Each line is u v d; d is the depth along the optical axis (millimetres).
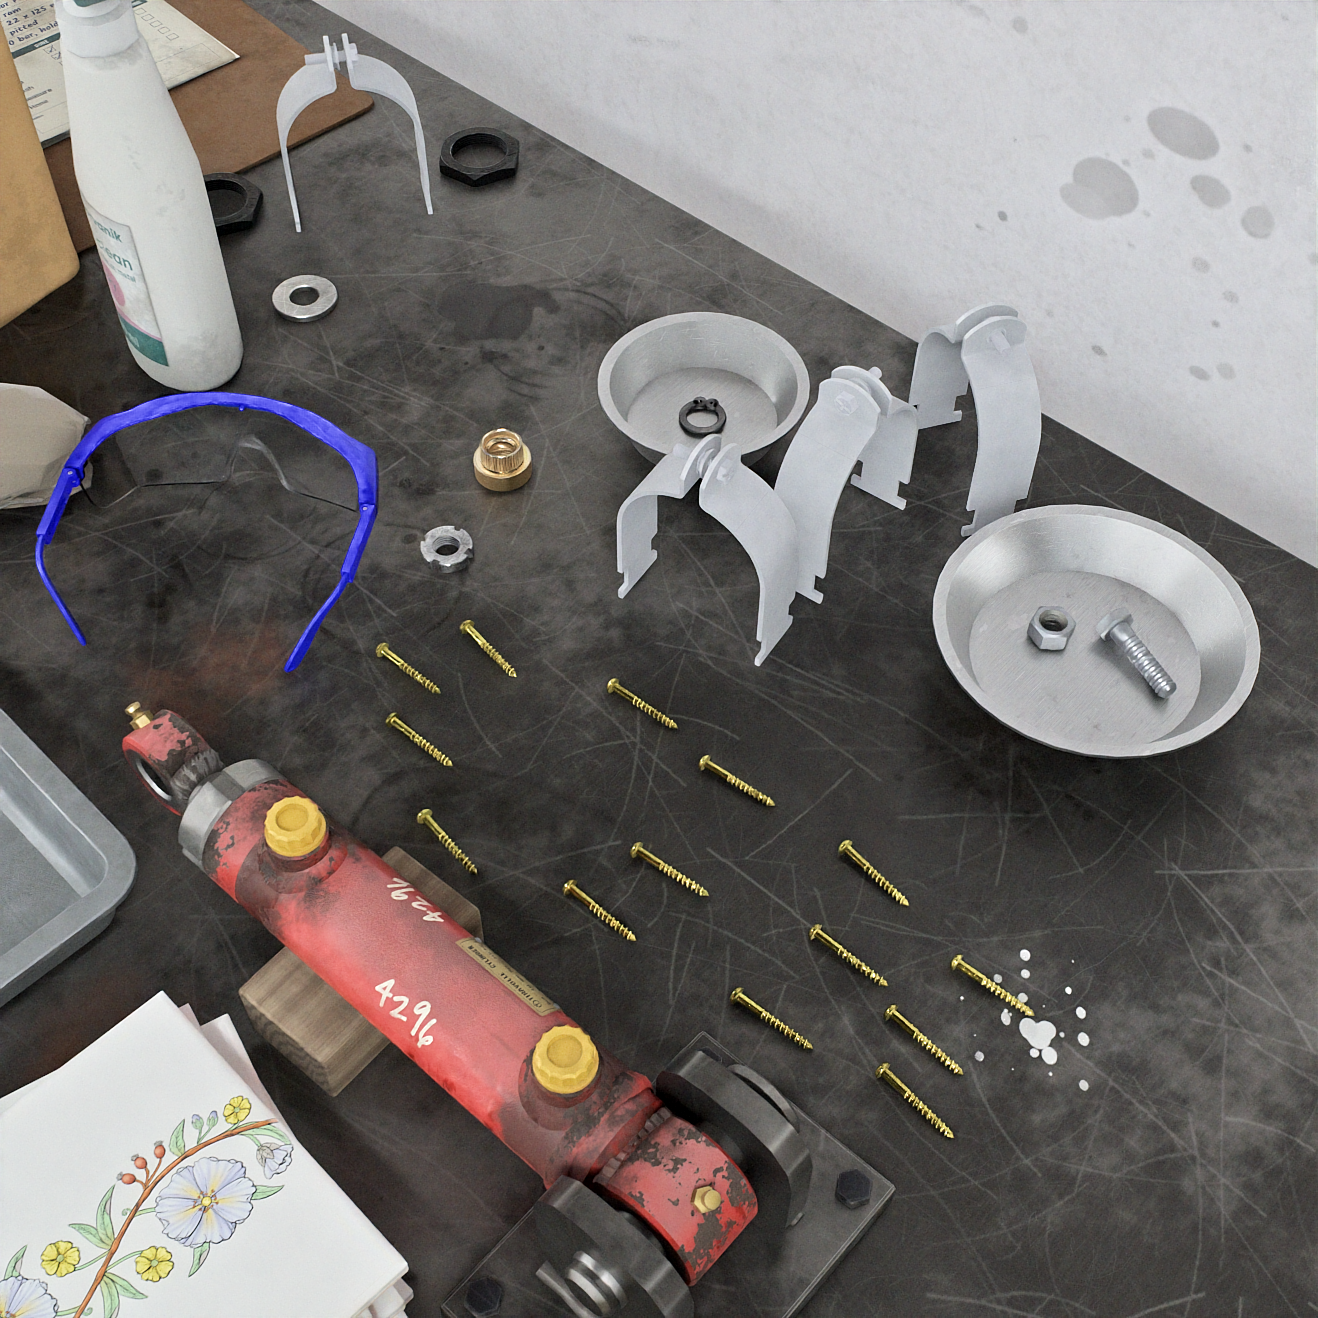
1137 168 877
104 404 953
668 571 882
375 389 961
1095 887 771
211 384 954
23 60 1141
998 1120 705
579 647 852
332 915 668
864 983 742
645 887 770
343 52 974
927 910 764
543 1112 618
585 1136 615
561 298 1008
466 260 1028
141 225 867
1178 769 810
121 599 869
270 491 914
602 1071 624
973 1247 673
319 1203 639
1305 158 810
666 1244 599
